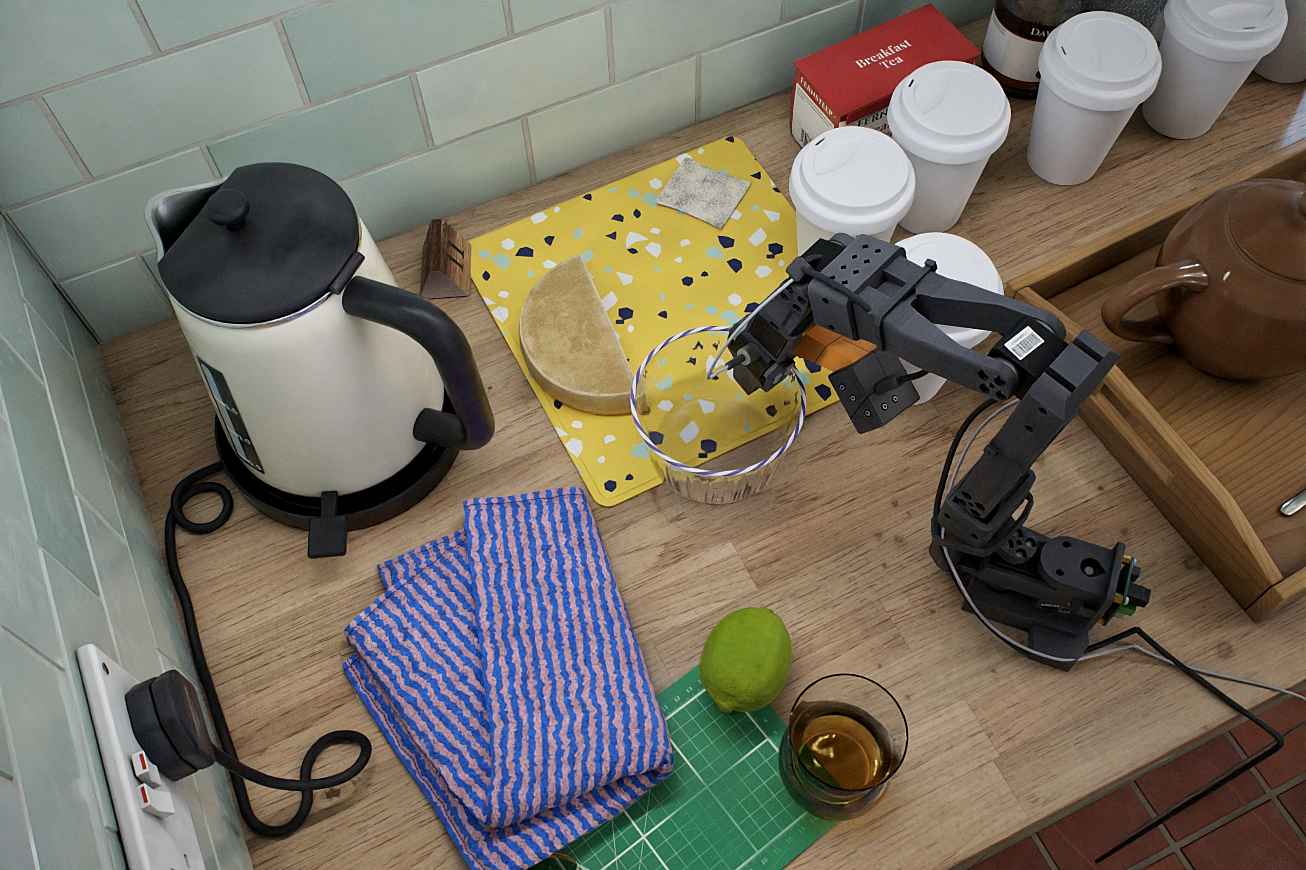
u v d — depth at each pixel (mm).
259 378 722
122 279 891
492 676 760
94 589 652
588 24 892
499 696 754
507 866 710
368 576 834
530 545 811
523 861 712
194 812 661
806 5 978
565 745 732
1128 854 1602
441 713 760
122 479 824
